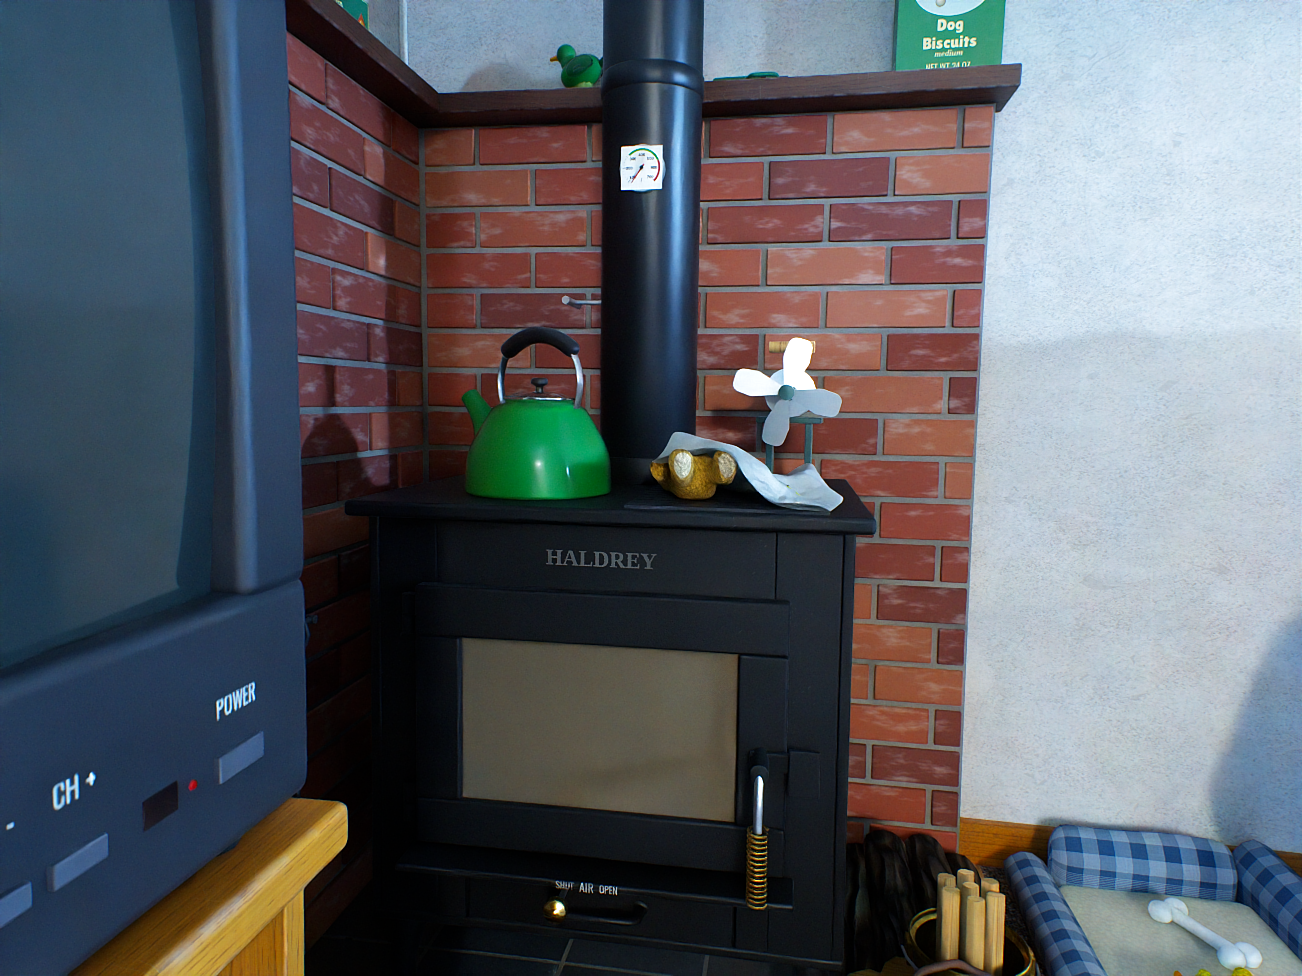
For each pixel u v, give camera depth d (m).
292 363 0.415
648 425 1.276
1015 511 1.553
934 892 1.360
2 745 0.270
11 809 0.274
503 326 1.617
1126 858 1.461
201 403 0.371
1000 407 1.541
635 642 1.006
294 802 0.454
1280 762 1.520
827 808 1.013
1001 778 1.600
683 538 1.012
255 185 0.384
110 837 0.314
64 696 0.292
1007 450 1.546
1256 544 1.494
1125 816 1.570
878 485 1.530
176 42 0.353
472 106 1.517
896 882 1.382
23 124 0.279
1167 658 1.534
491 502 1.047
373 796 1.109
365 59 1.296
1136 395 1.504
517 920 1.091
